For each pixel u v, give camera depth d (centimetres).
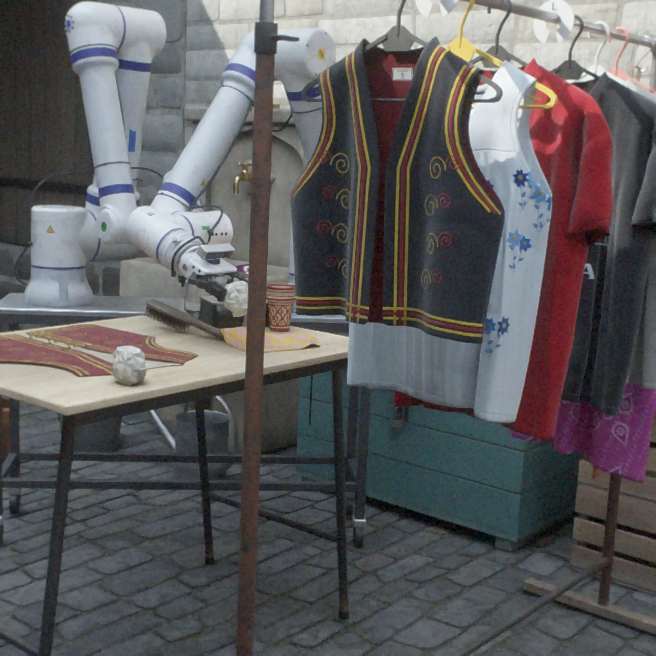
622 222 214.1
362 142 177.2
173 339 248.0
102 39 287.9
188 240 237.5
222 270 235.5
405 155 173.1
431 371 193.6
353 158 179.5
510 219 180.6
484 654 257.3
